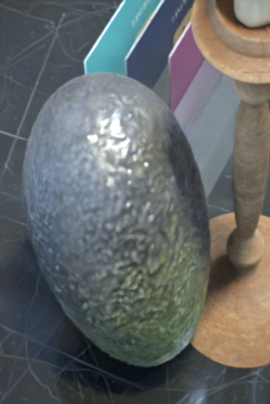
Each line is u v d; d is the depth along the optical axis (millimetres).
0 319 445
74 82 386
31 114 493
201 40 332
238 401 425
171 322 396
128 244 374
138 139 371
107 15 518
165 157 377
